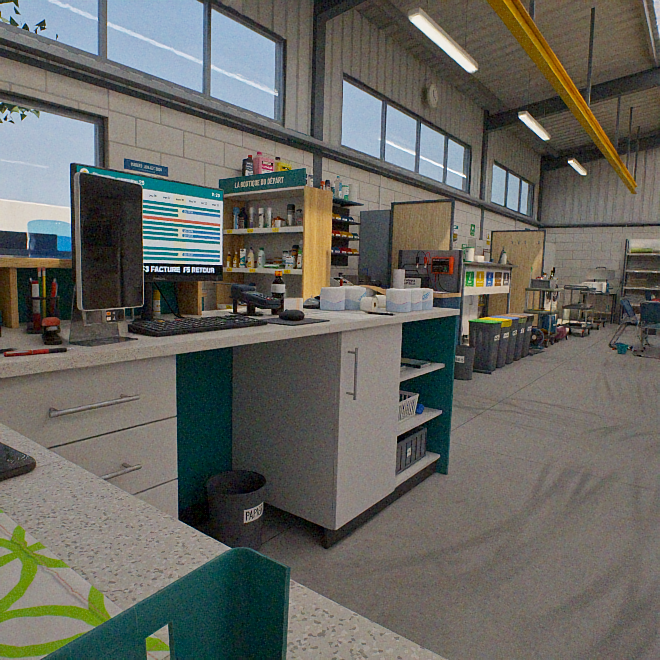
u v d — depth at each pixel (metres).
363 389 1.996
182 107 4.122
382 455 2.174
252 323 1.581
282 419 2.053
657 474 2.783
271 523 2.152
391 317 2.055
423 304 2.488
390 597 1.677
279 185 3.797
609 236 12.330
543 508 2.351
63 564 0.303
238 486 2.052
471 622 1.560
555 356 6.863
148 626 0.180
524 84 8.557
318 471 1.956
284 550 1.946
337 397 1.873
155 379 1.217
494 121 9.516
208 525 2.117
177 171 4.152
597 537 2.091
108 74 3.503
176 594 0.190
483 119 9.568
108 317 1.153
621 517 2.271
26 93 3.170
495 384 5.011
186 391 2.023
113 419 1.136
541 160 12.990
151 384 1.209
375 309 2.296
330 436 1.906
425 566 1.862
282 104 5.168
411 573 1.816
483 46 7.178
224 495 1.825
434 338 2.709
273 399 2.075
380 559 1.902
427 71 7.586
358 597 1.673
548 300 11.844
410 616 1.583
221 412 2.186
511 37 6.944
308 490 1.996
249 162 4.589
